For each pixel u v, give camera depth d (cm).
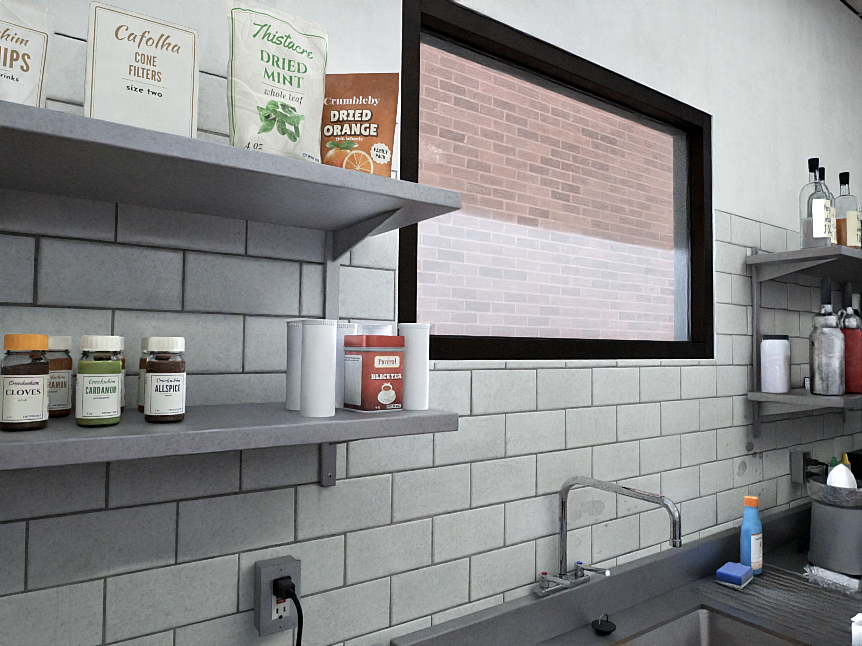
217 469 96.3
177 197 83.5
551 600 134.3
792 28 224.0
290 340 88.7
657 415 166.3
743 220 197.5
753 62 205.0
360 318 112.6
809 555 182.4
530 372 138.0
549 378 141.5
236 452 98.2
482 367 129.5
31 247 82.5
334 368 82.0
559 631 135.5
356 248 112.2
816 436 225.6
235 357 98.5
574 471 145.7
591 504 149.0
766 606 150.6
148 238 91.2
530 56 141.9
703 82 185.4
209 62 97.2
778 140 214.1
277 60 85.7
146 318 90.8
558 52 147.5
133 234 90.0
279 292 103.2
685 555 165.6
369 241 113.9
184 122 77.2
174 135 65.7
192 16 95.8
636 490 122.4
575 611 138.8
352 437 77.4
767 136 209.2
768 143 209.5
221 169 69.9
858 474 211.1
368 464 112.5
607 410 153.6
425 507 119.7
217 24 98.2
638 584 152.9
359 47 113.8
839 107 247.9
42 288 83.0
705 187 185.1
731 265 192.0
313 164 75.3
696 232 186.2
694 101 182.0
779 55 216.8
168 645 91.2
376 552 113.0
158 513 90.9
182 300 94.0
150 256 91.3
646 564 155.1
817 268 202.0
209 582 95.0
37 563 81.6
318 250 107.7
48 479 82.8
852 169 254.0
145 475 90.0
